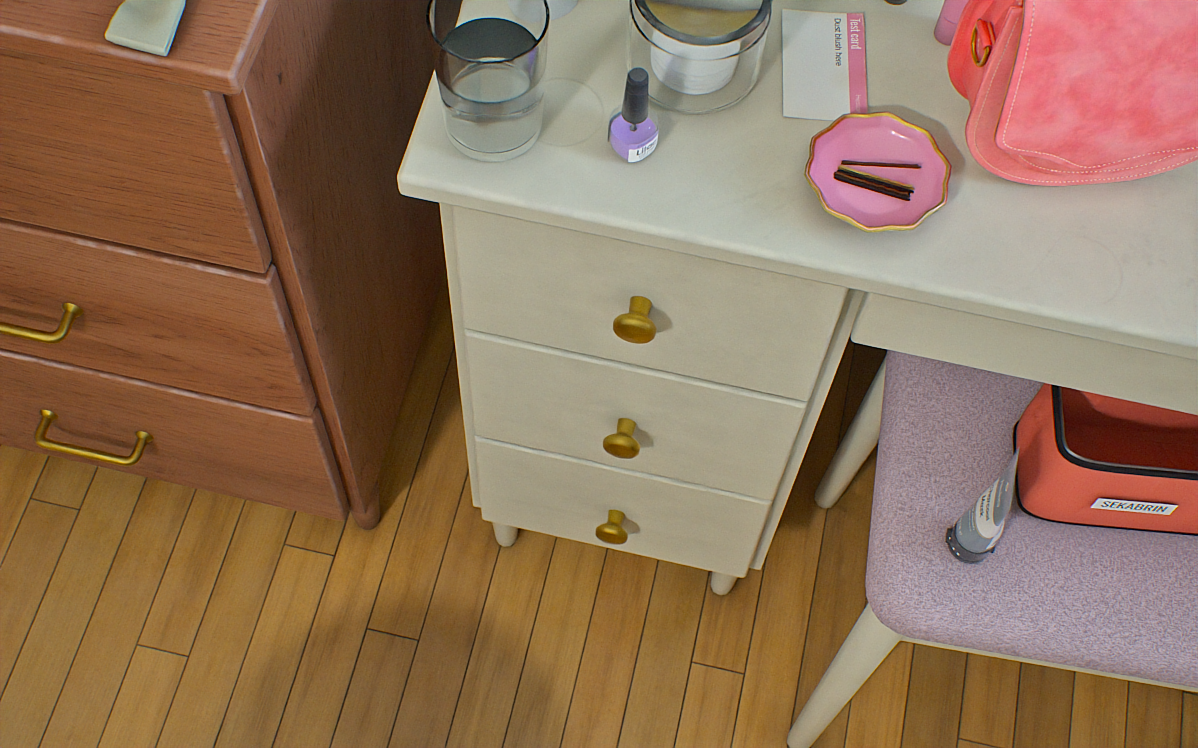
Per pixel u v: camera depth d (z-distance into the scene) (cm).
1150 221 94.4
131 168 99.3
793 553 164.2
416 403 171.0
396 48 125.6
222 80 85.4
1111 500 112.1
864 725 155.7
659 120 96.7
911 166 94.1
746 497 129.4
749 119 97.0
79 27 86.0
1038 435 113.6
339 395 131.9
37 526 162.6
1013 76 83.5
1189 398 98.9
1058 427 109.7
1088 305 91.4
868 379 174.5
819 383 112.1
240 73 85.9
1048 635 114.8
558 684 156.6
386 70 123.9
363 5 113.2
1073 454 108.5
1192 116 87.4
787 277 96.8
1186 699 158.1
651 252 97.9
